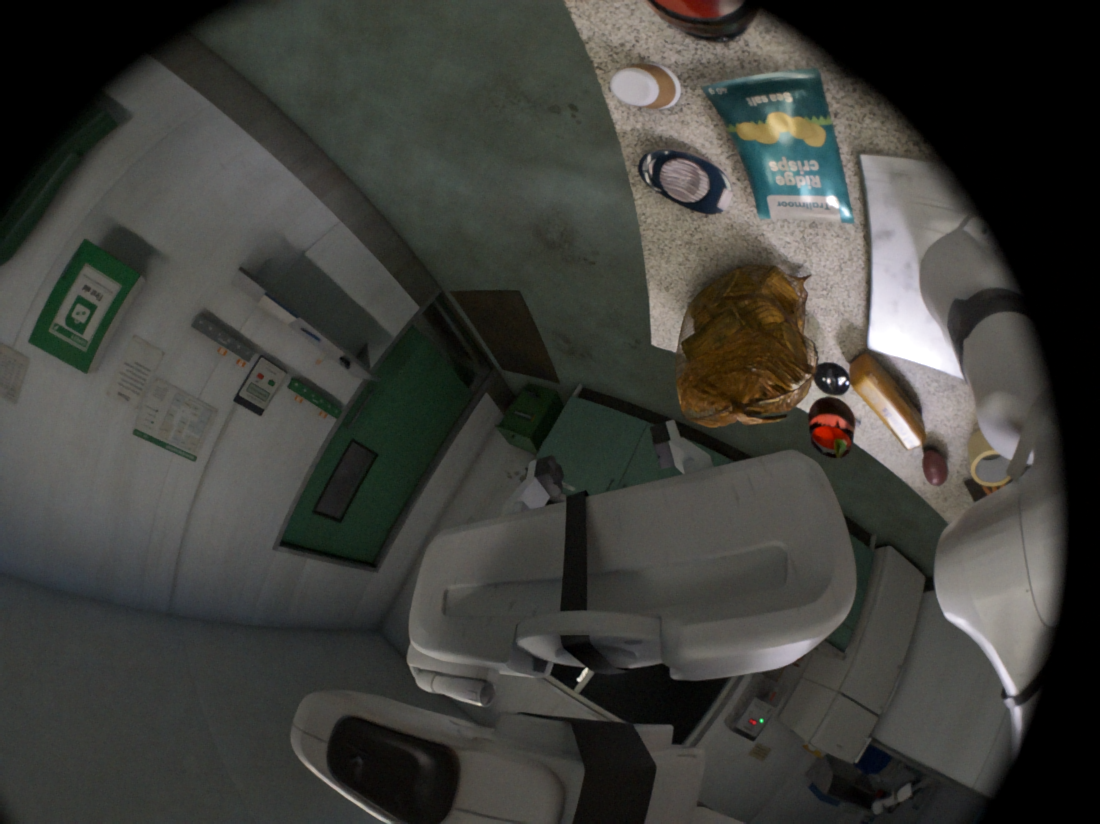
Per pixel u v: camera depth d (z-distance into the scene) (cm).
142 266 36.4
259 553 162.6
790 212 9.4
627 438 184.6
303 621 213.6
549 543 12.6
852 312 13.3
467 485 297.4
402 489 252.8
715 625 6.1
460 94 30.1
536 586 12.1
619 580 10.0
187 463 104.4
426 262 150.5
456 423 264.8
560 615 8.9
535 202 79.4
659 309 43.7
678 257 30.0
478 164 65.8
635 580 9.7
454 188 83.2
